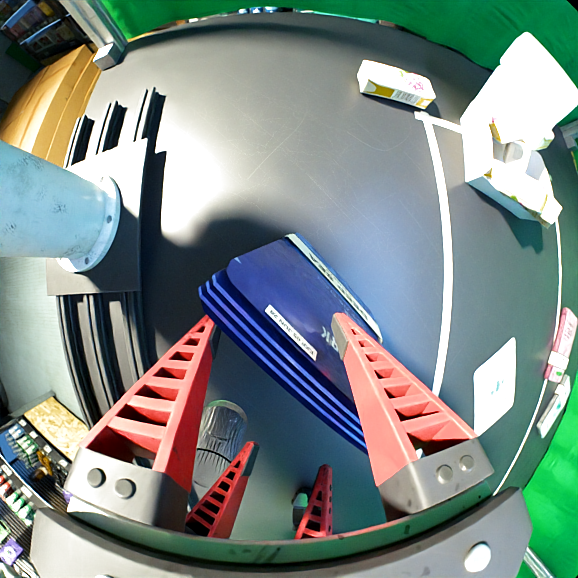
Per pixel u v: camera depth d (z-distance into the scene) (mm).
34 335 1015
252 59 212
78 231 161
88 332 218
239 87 217
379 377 70
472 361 258
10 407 1063
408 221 238
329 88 220
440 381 258
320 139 228
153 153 222
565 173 235
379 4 160
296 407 253
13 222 83
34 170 90
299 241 190
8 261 954
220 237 235
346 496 273
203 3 161
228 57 210
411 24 188
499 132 149
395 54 213
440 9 119
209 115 220
